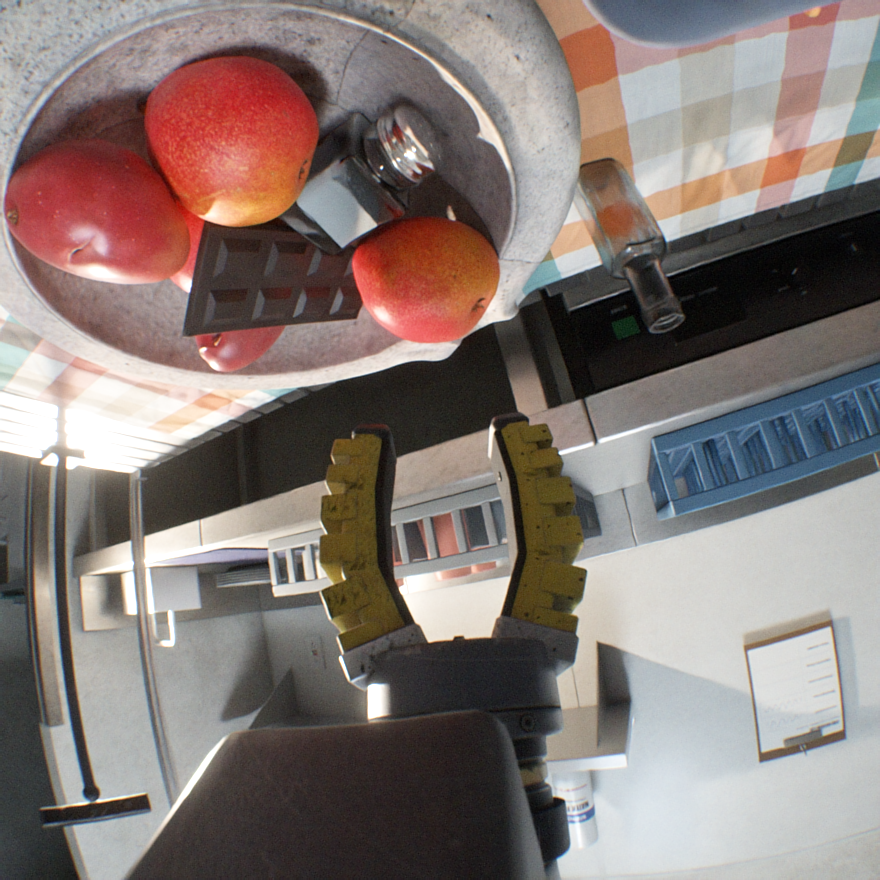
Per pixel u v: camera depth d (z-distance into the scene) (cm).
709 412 44.0
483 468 49.6
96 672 90.5
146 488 124.4
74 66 8.7
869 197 38.7
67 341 21.7
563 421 46.5
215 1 8.7
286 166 15.3
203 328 21.1
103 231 12.6
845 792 61.6
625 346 51.8
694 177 30.0
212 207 15.5
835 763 65.4
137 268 14.6
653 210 33.7
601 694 88.4
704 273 48.5
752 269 45.7
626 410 43.7
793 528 84.5
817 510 82.5
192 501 139.4
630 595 99.3
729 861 69.4
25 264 15.7
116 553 82.7
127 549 80.6
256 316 23.2
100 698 88.4
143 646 63.0
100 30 8.1
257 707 132.2
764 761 72.9
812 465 40.7
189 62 14.0
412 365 141.2
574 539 12.2
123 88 13.5
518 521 12.9
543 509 13.0
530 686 9.0
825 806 62.9
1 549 184.0
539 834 7.0
